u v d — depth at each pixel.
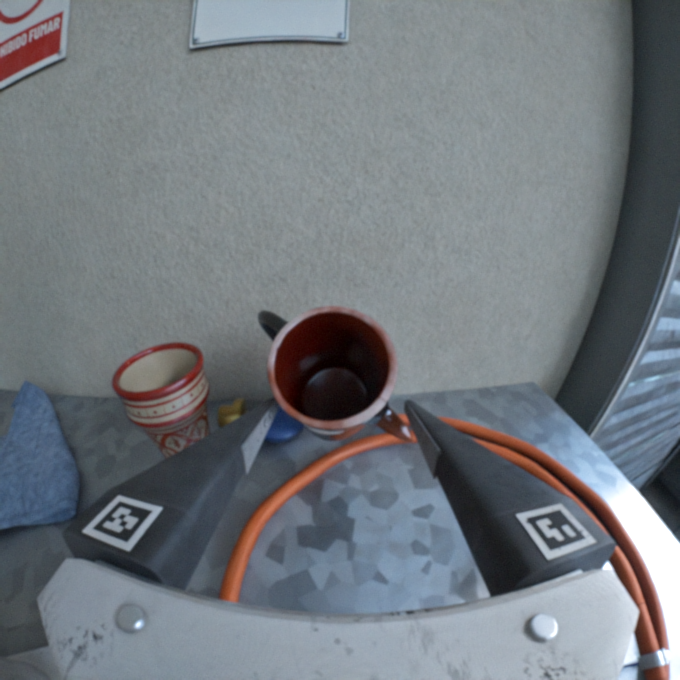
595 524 0.051
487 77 0.188
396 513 0.212
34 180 0.173
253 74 0.177
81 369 0.292
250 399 0.343
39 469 0.170
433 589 0.150
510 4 0.139
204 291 0.271
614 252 0.289
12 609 0.070
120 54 0.137
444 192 0.249
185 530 0.061
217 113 0.190
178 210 0.228
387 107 0.204
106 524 0.051
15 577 0.091
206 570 0.155
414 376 0.355
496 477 0.083
